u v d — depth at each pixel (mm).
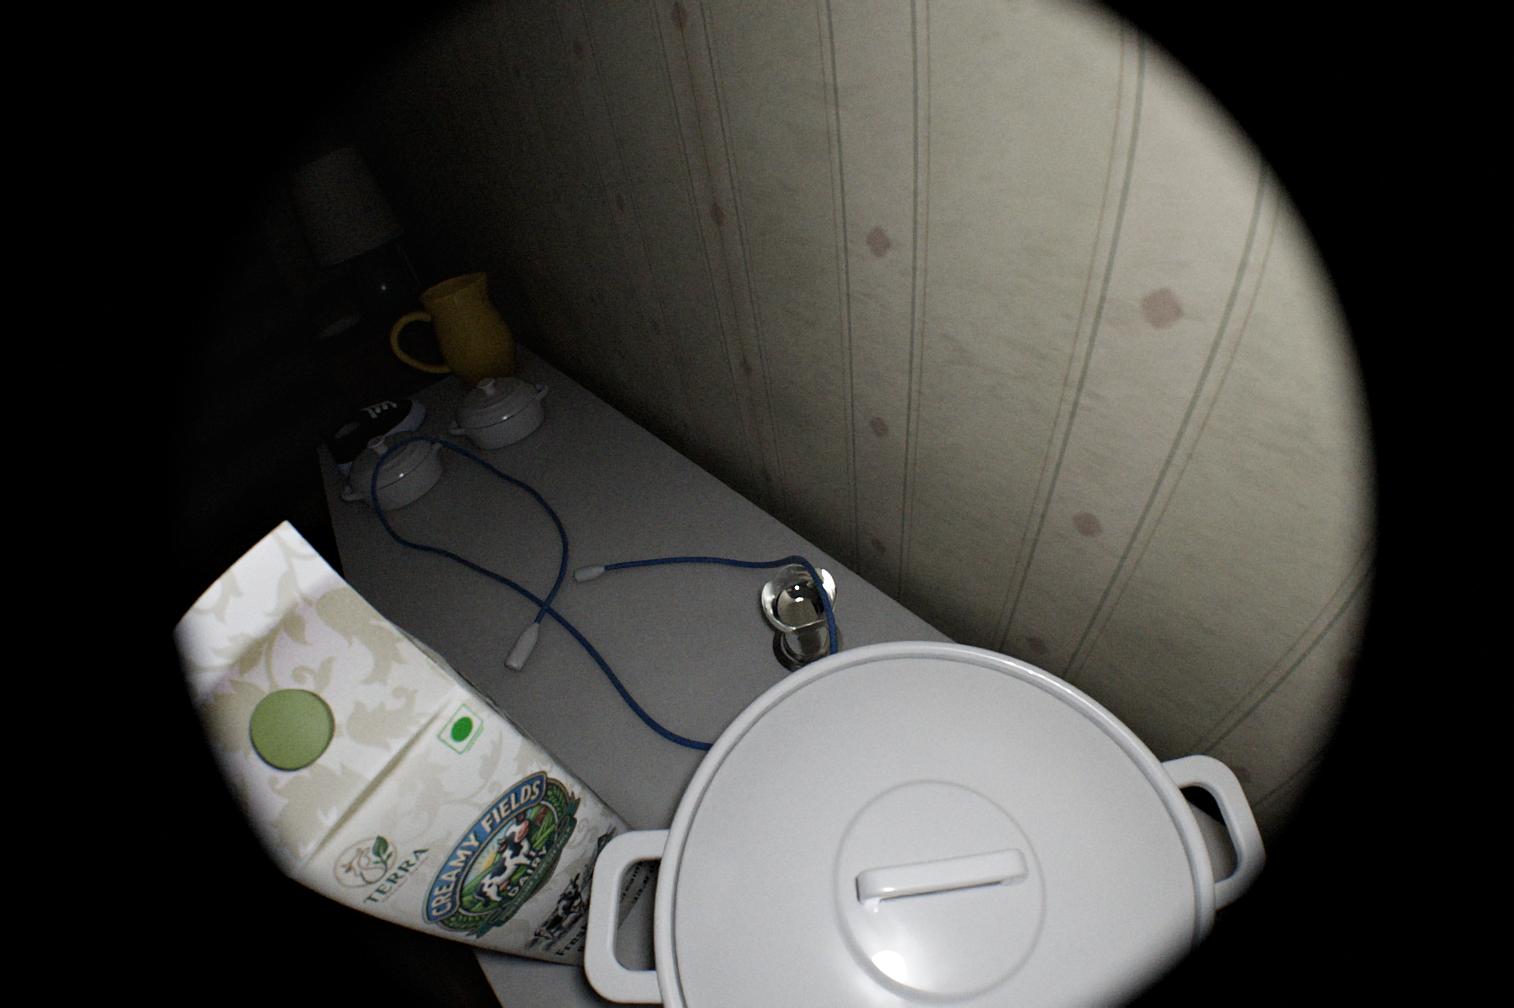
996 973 148
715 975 165
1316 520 163
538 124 431
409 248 1366
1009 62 161
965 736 209
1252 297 147
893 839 184
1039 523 271
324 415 1974
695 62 264
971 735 209
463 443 648
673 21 256
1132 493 220
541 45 357
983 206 201
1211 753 256
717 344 416
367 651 131
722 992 161
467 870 152
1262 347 152
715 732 340
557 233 532
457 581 473
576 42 325
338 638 127
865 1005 150
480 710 150
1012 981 147
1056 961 149
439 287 701
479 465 606
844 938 165
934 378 272
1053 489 253
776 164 268
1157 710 273
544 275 633
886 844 183
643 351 533
